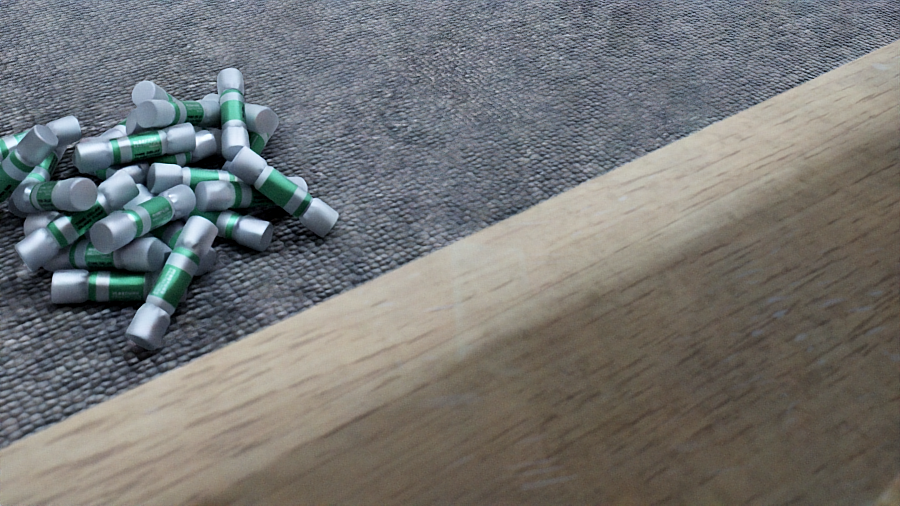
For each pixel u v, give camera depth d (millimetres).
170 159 448
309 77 562
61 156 474
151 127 438
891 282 280
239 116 469
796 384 244
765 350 254
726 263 284
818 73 593
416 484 214
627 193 312
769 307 268
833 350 255
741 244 292
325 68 572
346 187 470
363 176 479
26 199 414
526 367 245
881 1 693
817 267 284
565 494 213
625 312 264
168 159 447
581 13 653
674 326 260
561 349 251
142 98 458
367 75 567
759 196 314
